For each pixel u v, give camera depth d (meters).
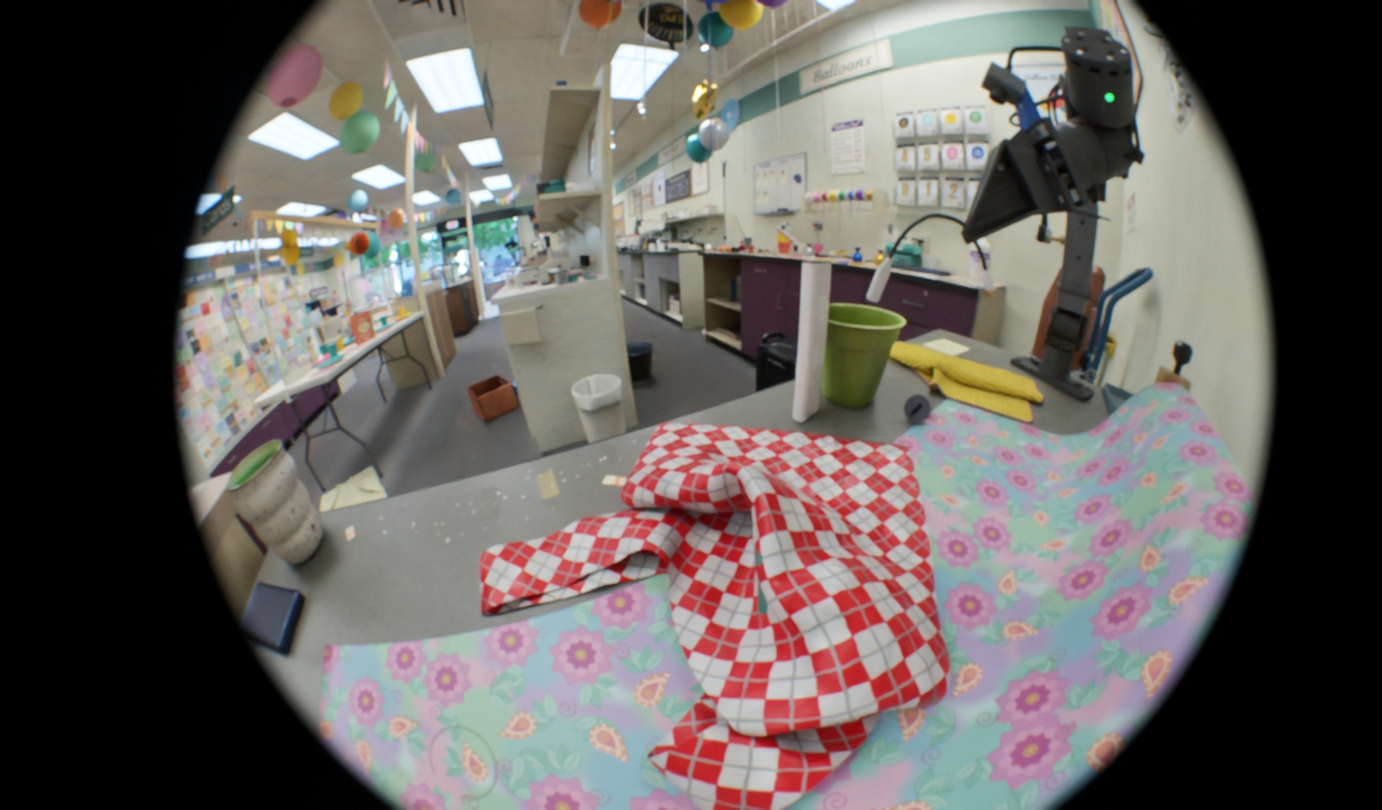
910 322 1.356
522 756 0.057
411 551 0.156
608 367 1.633
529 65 1.684
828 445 0.302
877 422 0.346
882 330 0.315
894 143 1.588
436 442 1.543
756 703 0.089
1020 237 1.151
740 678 0.106
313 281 3.761
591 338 1.533
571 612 0.149
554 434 1.574
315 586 0.075
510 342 1.269
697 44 1.875
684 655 0.131
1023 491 0.208
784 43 1.838
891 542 0.192
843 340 0.338
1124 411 0.170
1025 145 0.137
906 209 1.700
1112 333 0.729
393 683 0.058
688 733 0.088
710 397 2.149
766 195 2.774
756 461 0.277
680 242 3.962
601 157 1.243
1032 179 0.146
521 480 0.259
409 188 1.738
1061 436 0.259
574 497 0.246
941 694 0.076
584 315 1.476
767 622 0.132
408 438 1.539
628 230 6.699
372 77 0.738
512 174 5.022
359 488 1.002
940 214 0.219
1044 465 0.229
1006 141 0.145
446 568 0.154
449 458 1.420
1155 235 0.281
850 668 0.088
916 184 1.578
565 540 0.200
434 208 5.542
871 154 1.772
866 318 0.410
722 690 0.101
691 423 0.359
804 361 0.327
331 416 1.636
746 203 3.072
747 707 0.088
